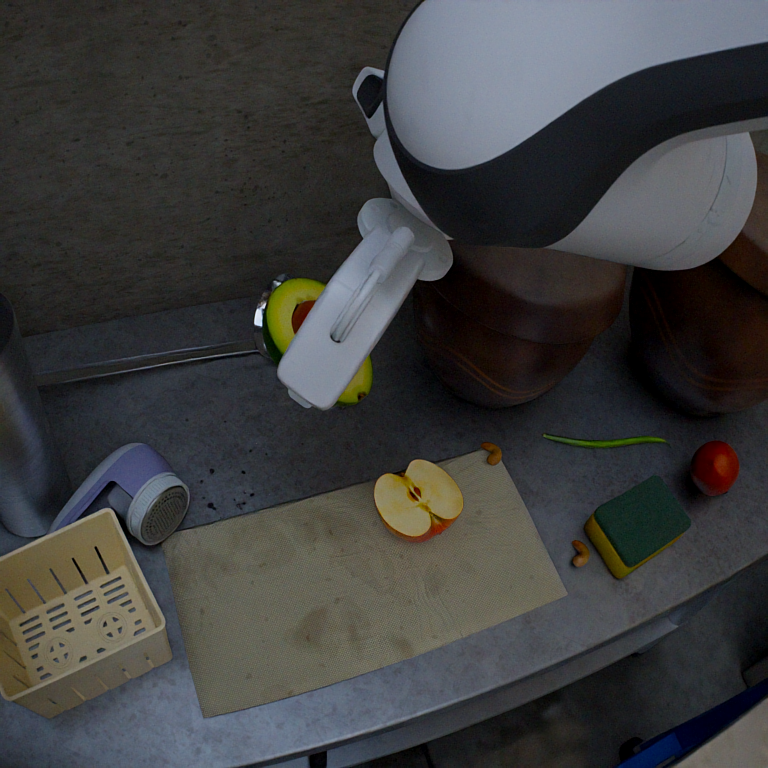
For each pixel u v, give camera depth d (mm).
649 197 200
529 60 163
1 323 425
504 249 525
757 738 485
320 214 739
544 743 1001
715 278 567
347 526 569
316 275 809
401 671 497
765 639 1164
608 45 151
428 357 638
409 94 191
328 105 634
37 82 492
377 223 376
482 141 178
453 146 184
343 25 569
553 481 634
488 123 174
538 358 566
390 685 488
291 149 659
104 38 490
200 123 597
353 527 569
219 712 448
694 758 473
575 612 549
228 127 612
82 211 616
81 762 401
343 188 722
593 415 695
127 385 624
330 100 630
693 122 148
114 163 591
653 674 1100
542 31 160
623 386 730
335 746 468
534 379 586
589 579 571
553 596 553
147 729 431
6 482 437
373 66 615
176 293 748
